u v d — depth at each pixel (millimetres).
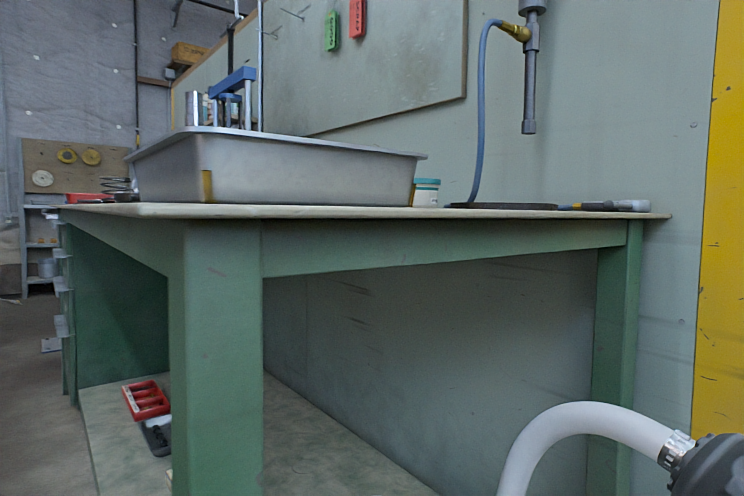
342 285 1429
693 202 658
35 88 4193
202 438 270
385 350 1261
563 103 816
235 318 279
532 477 889
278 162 409
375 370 1301
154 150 481
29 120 4187
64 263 1743
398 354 1216
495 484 963
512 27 771
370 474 1104
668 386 690
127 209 239
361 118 1290
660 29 687
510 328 923
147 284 1714
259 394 292
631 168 725
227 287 275
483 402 985
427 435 1132
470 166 997
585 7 778
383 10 1196
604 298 687
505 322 933
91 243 1590
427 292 1119
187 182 405
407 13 1120
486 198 964
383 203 497
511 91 905
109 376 1650
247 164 391
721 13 627
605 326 686
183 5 4962
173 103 3096
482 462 991
